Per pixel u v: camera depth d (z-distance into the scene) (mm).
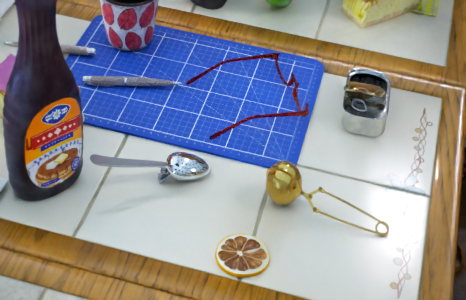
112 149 1205
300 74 1351
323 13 1491
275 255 1081
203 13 1465
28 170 1094
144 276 1043
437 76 1374
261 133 1243
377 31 1457
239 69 1351
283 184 1118
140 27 1342
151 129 1235
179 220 1114
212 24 1442
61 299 1011
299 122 1266
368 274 1067
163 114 1261
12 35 1387
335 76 1359
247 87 1319
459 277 1544
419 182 1193
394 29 1465
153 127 1238
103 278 1037
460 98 1336
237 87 1317
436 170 1213
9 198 1125
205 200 1143
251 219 1123
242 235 1095
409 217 1143
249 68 1354
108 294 1020
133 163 1141
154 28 1418
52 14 1035
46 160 1097
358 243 1104
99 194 1140
